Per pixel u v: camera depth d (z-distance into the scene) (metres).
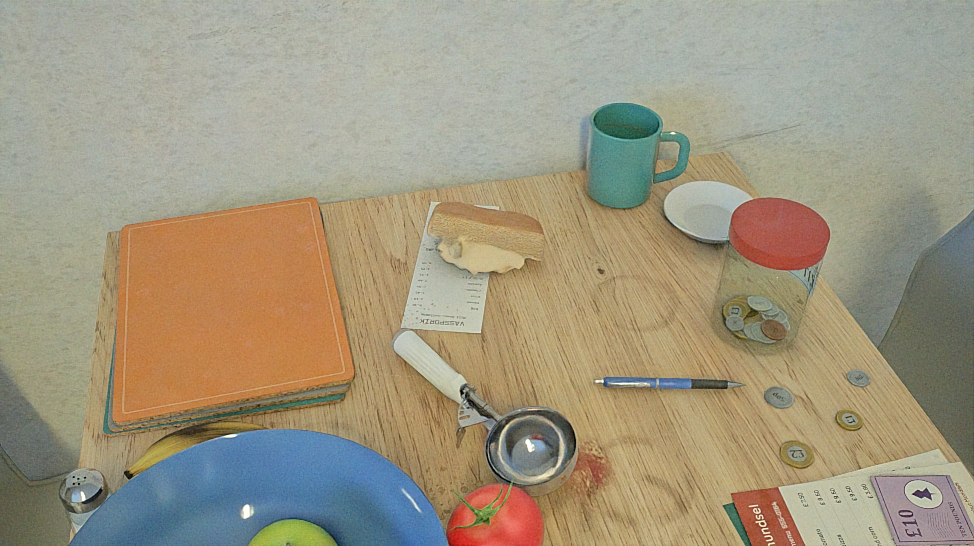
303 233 1.011
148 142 1.027
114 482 0.784
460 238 0.967
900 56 1.187
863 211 1.357
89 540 0.648
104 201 1.063
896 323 1.198
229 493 0.721
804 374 0.881
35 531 1.041
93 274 1.124
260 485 0.726
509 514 0.683
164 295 0.934
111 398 0.839
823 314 0.944
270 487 0.728
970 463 1.090
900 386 0.870
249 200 1.106
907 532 0.744
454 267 0.995
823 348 0.908
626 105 1.071
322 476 0.721
